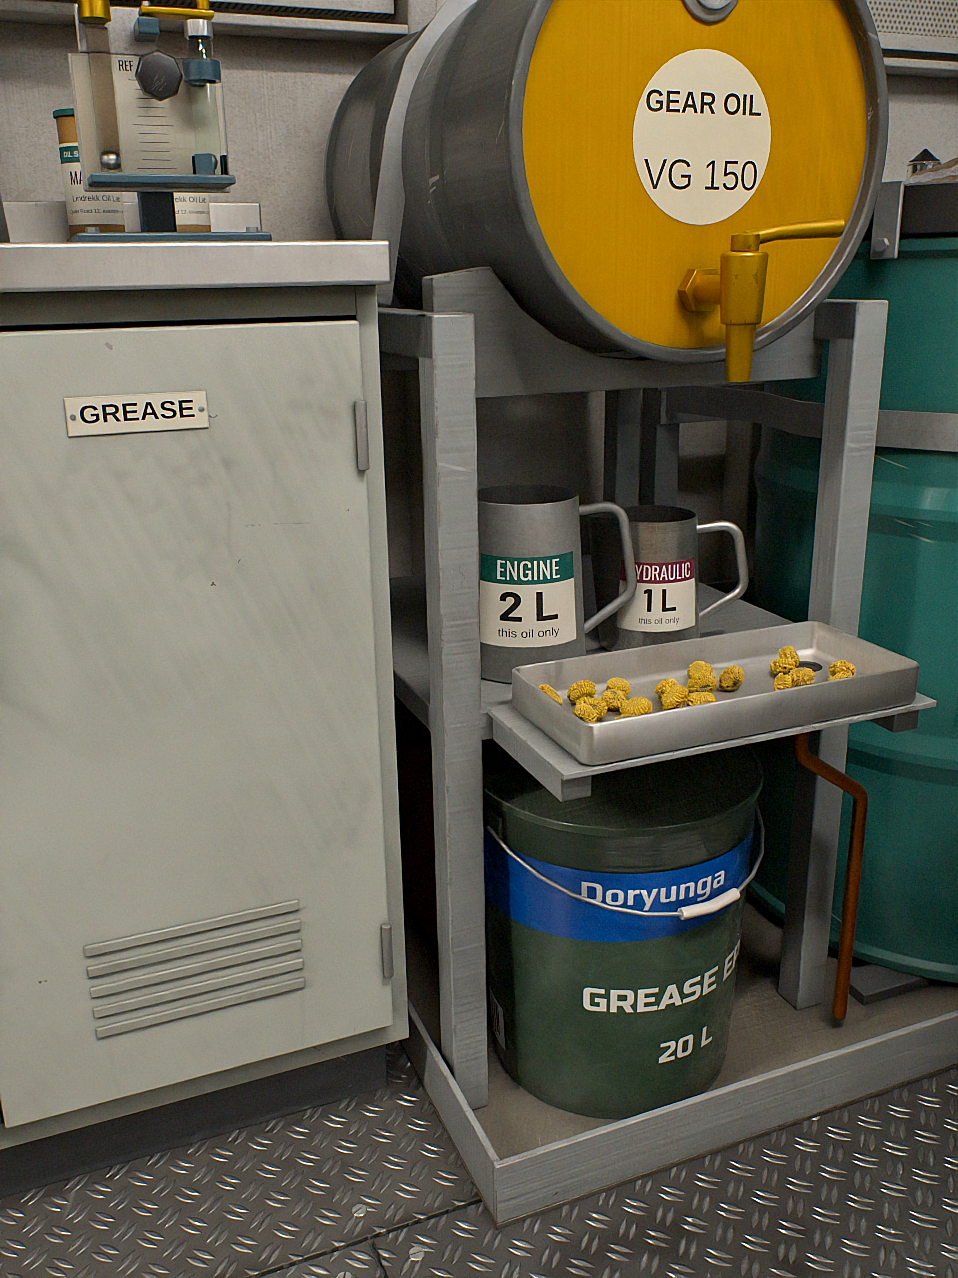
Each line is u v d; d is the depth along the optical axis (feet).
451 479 3.241
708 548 6.120
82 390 2.862
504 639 3.698
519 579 3.633
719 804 3.628
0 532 2.883
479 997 3.820
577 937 3.658
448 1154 3.787
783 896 4.975
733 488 5.947
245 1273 3.347
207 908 3.412
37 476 2.879
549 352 3.475
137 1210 3.581
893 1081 4.027
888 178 5.889
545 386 3.503
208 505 3.067
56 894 3.216
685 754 3.169
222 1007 3.530
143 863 3.291
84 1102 3.439
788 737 4.779
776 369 3.811
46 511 2.911
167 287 2.837
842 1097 3.943
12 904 3.175
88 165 3.334
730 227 3.258
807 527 4.477
